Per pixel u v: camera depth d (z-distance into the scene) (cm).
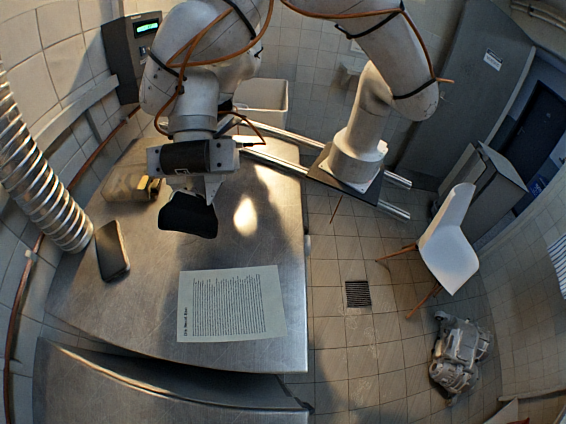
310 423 82.1
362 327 118.7
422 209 186.4
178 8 14.6
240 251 38.6
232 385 43.0
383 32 15.0
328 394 93.3
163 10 55.6
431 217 171.6
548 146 143.2
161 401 21.3
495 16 50.2
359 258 148.9
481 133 134.2
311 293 131.1
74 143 37.7
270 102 143.4
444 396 84.7
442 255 104.3
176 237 39.0
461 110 124.1
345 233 161.4
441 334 108.1
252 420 21.7
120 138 58.4
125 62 41.8
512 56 67.3
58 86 26.0
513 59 68.7
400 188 200.9
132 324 27.8
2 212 17.1
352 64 138.6
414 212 182.4
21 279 20.4
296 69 145.7
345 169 45.5
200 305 31.8
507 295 107.0
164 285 33.0
